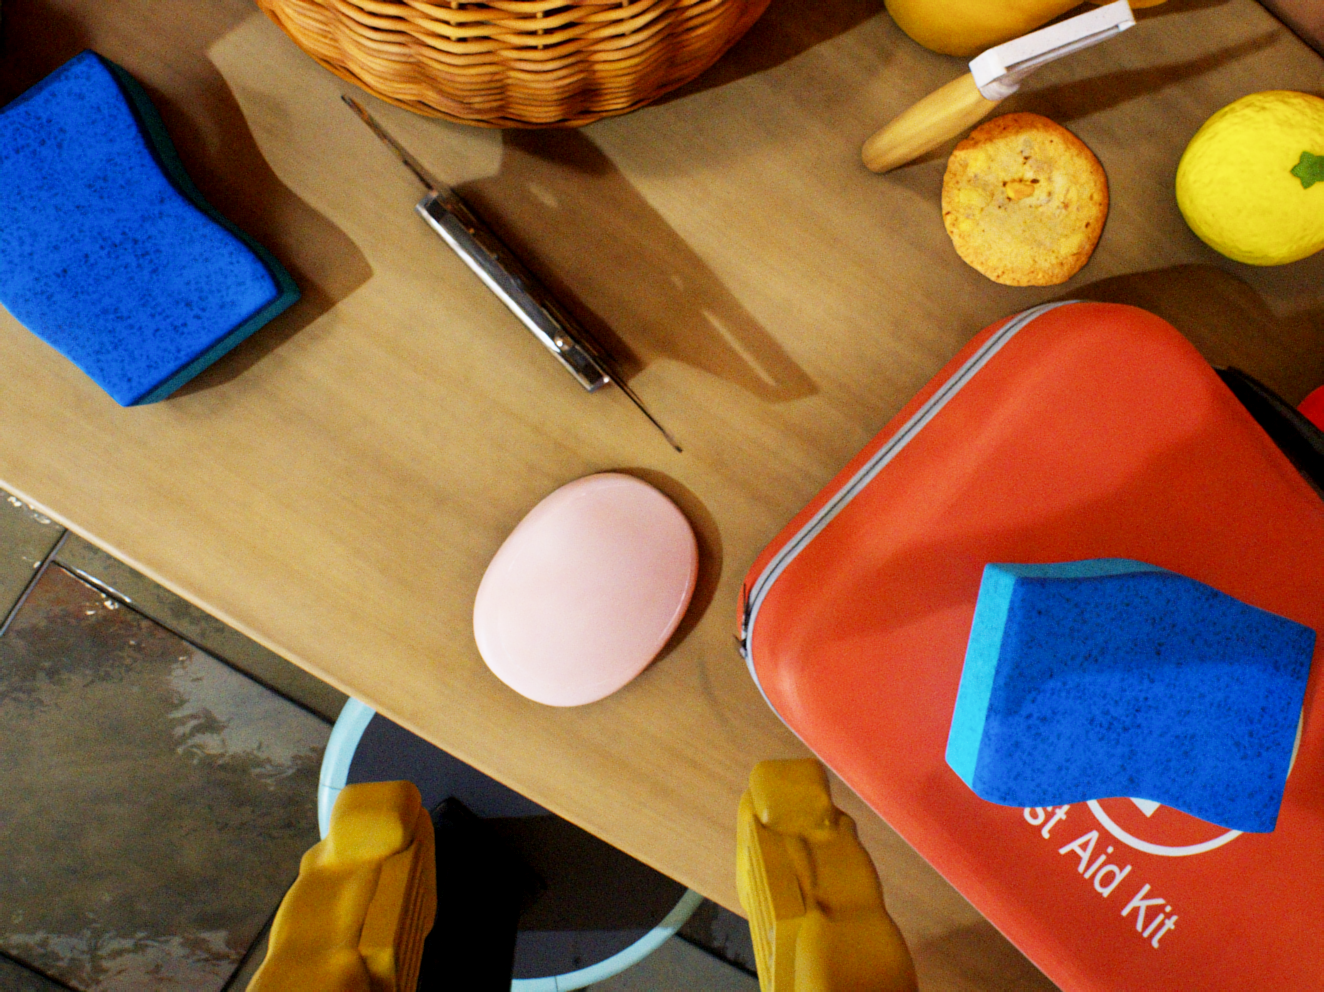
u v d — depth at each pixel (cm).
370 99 32.1
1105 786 25.5
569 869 90.2
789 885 15.3
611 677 32.4
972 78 25.3
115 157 28.3
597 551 31.7
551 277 33.3
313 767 105.4
